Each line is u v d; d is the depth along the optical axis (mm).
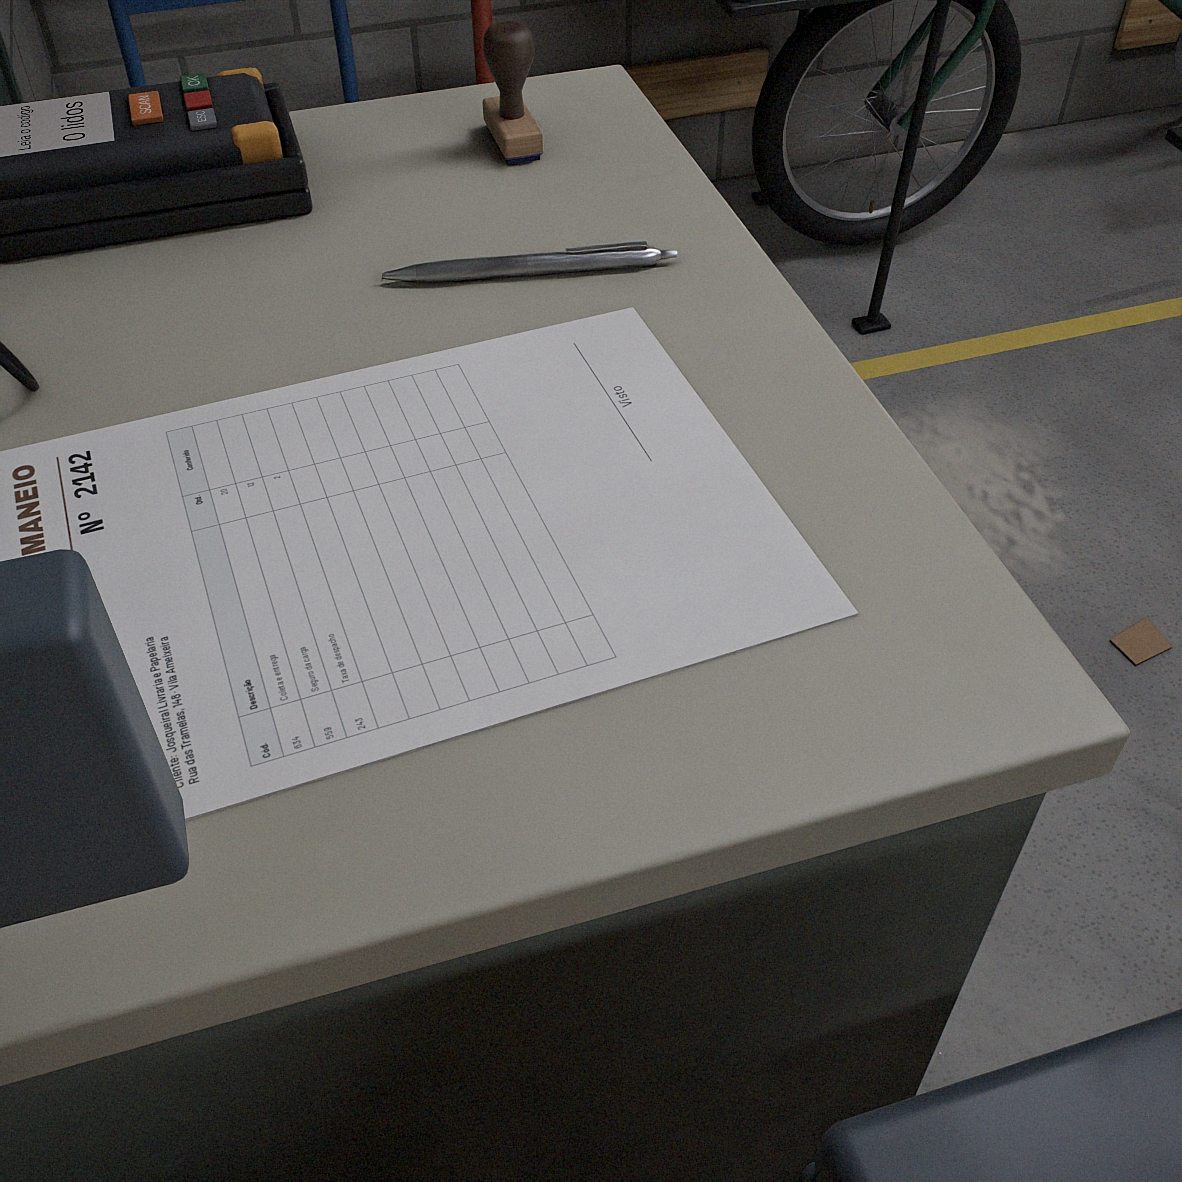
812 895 447
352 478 514
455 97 752
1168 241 2474
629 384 556
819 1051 552
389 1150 490
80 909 381
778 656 448
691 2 2368
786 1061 548
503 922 388
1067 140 2761
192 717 430
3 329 591
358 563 480
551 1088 495
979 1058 1353
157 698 436
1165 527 1917
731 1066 534
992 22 2175
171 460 523
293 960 370
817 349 574
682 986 467
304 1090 435
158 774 127
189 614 463
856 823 410
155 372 567
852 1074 583
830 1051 556
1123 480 1991
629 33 2374
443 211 661
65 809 121
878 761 416
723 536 489
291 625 459
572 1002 450
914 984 531
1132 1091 250
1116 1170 240
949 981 540
